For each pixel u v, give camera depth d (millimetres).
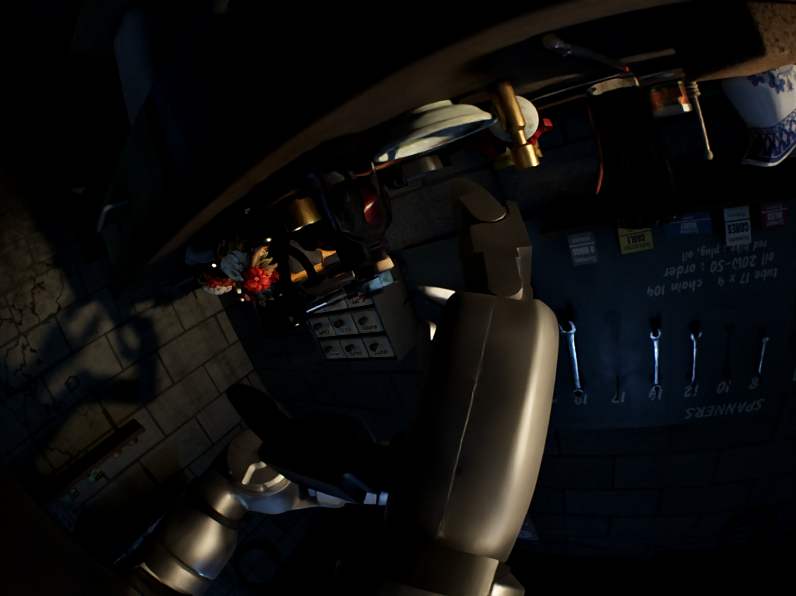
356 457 107
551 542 1207
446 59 130
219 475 243
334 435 115
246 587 1377
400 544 69
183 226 282
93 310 1090
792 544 543
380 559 68
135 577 154
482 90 209
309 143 203
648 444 799
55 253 953
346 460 107
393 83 145
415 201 861
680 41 127
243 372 1678
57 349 937
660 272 609
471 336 95
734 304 530
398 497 83
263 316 397
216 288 619
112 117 714
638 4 84
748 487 636
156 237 327
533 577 1192
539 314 95
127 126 776
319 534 1780
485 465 76
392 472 101
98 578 84
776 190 362
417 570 64
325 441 114
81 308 1045
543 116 466
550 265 740
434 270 903
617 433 841
